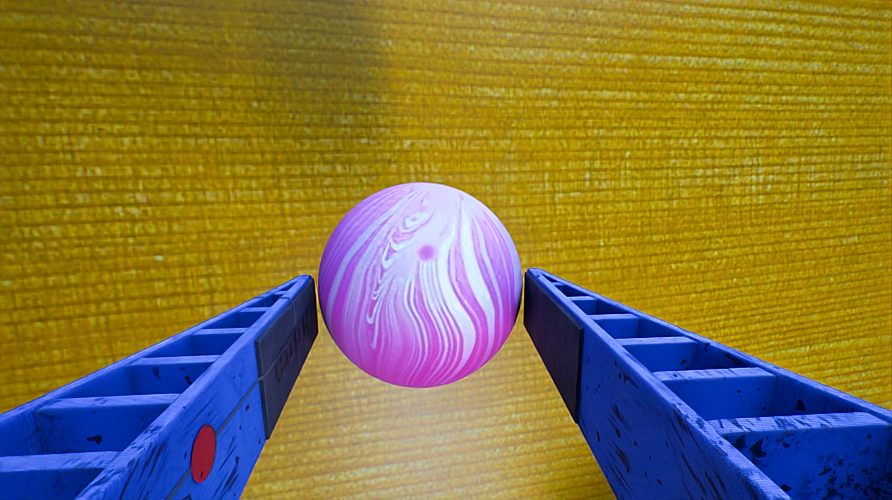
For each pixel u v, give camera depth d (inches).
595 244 13.27
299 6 10.61
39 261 9.98
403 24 11.22
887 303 16.46
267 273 11.16
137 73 9.99
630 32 12.71
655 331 4.13
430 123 11.68
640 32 12.79
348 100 11.12
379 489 12.57
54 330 10.21
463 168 12.03
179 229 10.57
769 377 3.13
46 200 9.87
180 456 2.73
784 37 13.98
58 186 9.89
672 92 13.27
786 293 15.25
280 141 10.86
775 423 2.56
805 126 14.59
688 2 13.04
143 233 10.40
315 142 11.06
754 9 13.60
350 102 11.14
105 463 2.31
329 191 11.28
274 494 11.88
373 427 12.31
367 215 5.58
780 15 13.84
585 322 4.16
